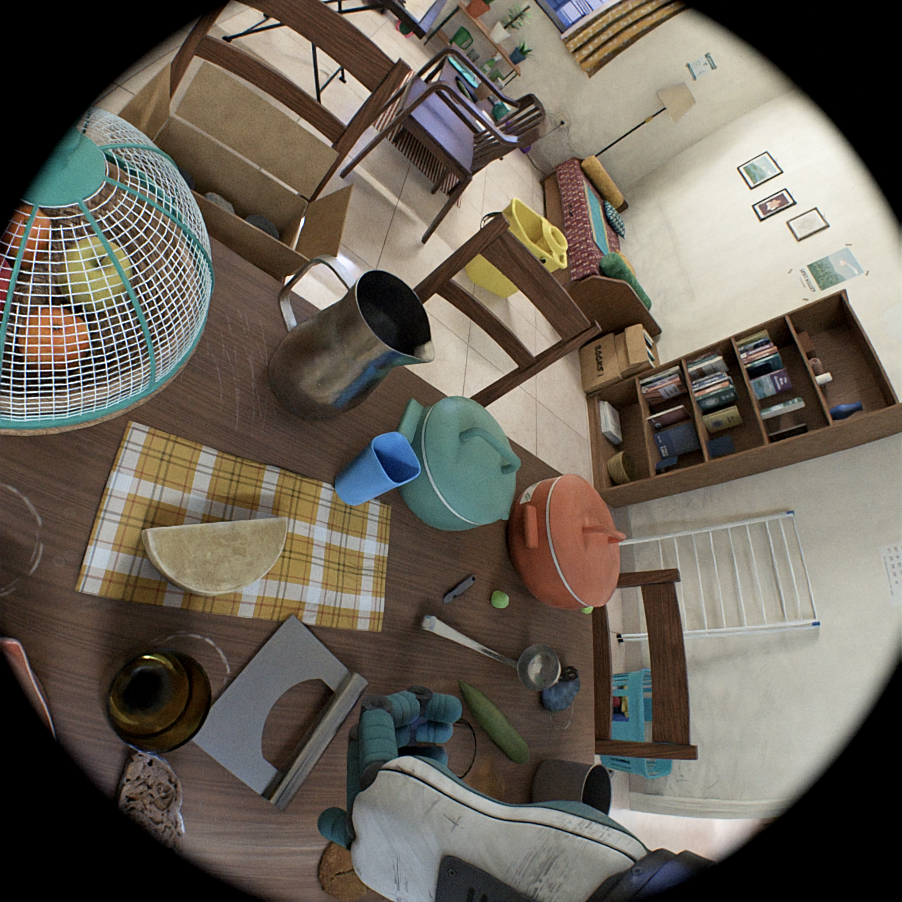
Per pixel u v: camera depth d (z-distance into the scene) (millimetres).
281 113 735
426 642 577
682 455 2729
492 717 575
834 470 2061
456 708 215
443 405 596
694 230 3452
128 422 399
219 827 336
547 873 112
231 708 381
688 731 786
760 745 1777
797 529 2088
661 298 3421
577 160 3802
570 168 3761
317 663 454
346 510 550
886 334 2075
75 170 245
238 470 467
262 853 351
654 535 2586
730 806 1717
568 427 2812
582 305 3117
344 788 434
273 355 532
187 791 332
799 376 2370
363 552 547
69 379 365
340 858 391
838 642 1739
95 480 365
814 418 2221
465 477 566
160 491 402
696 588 2342
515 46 3372
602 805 609
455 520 580
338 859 389
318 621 478
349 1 2623
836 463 2066
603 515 795
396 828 135
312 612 476
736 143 3477
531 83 3630
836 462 2068
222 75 659
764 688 1886
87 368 381
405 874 132
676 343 3140
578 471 2720
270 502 481
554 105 3775
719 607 2210
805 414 2266
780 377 2248
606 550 757
